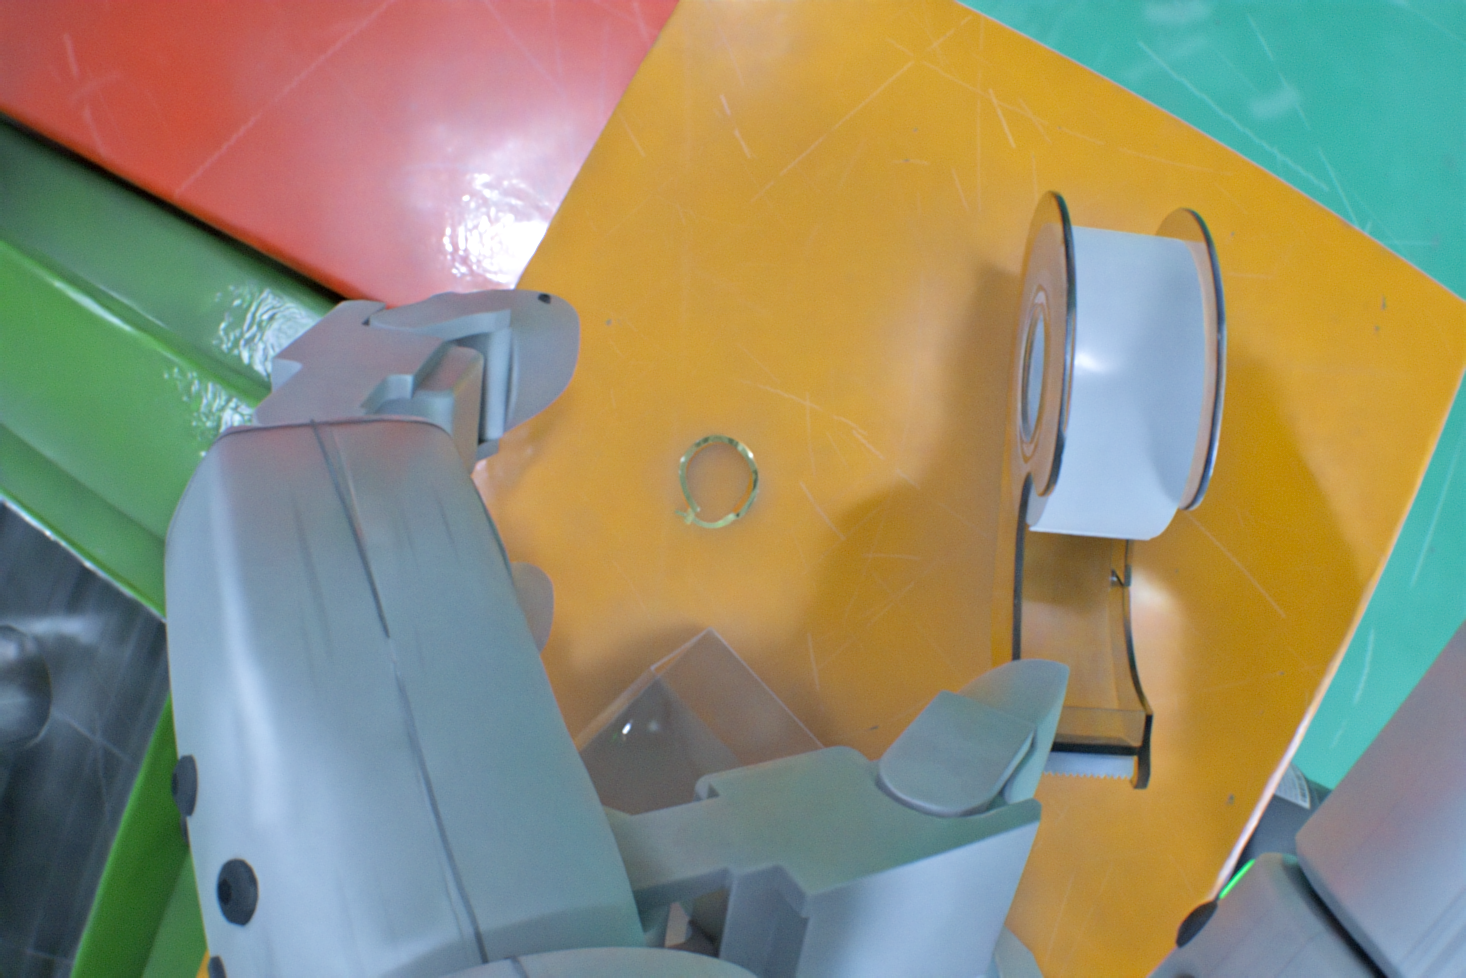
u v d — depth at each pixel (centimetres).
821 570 31.2
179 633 11.2
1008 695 16.5
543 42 41.6
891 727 31.0
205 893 9.6
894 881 12.6
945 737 15.1
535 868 9.6
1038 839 30.7
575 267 31.7
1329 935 7.1
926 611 31.0
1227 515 30.6
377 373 15.9
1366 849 7.3
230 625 10.2
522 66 41.6
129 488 38.7
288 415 14.0
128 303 43.0
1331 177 118.5
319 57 40.1
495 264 42.2
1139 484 24.2
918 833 13.2
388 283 41.6
